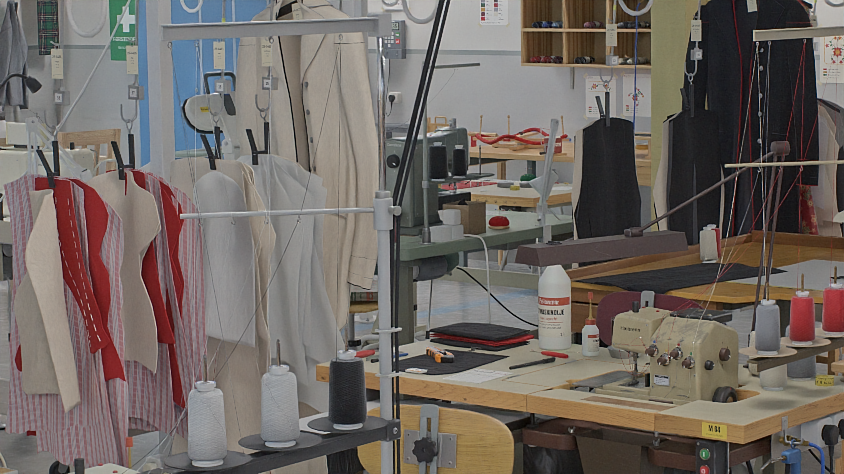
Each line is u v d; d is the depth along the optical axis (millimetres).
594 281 6424
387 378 3239
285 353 5494
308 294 5425
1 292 11737
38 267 4886
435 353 5143
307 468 5595
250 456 2970
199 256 5045
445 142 7779
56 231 4959
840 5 8028
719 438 4393
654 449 4552
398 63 13044
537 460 6376
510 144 11879
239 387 5427
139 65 13800
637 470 4600
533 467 6366
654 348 4690
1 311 11055
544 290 5246
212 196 5416
